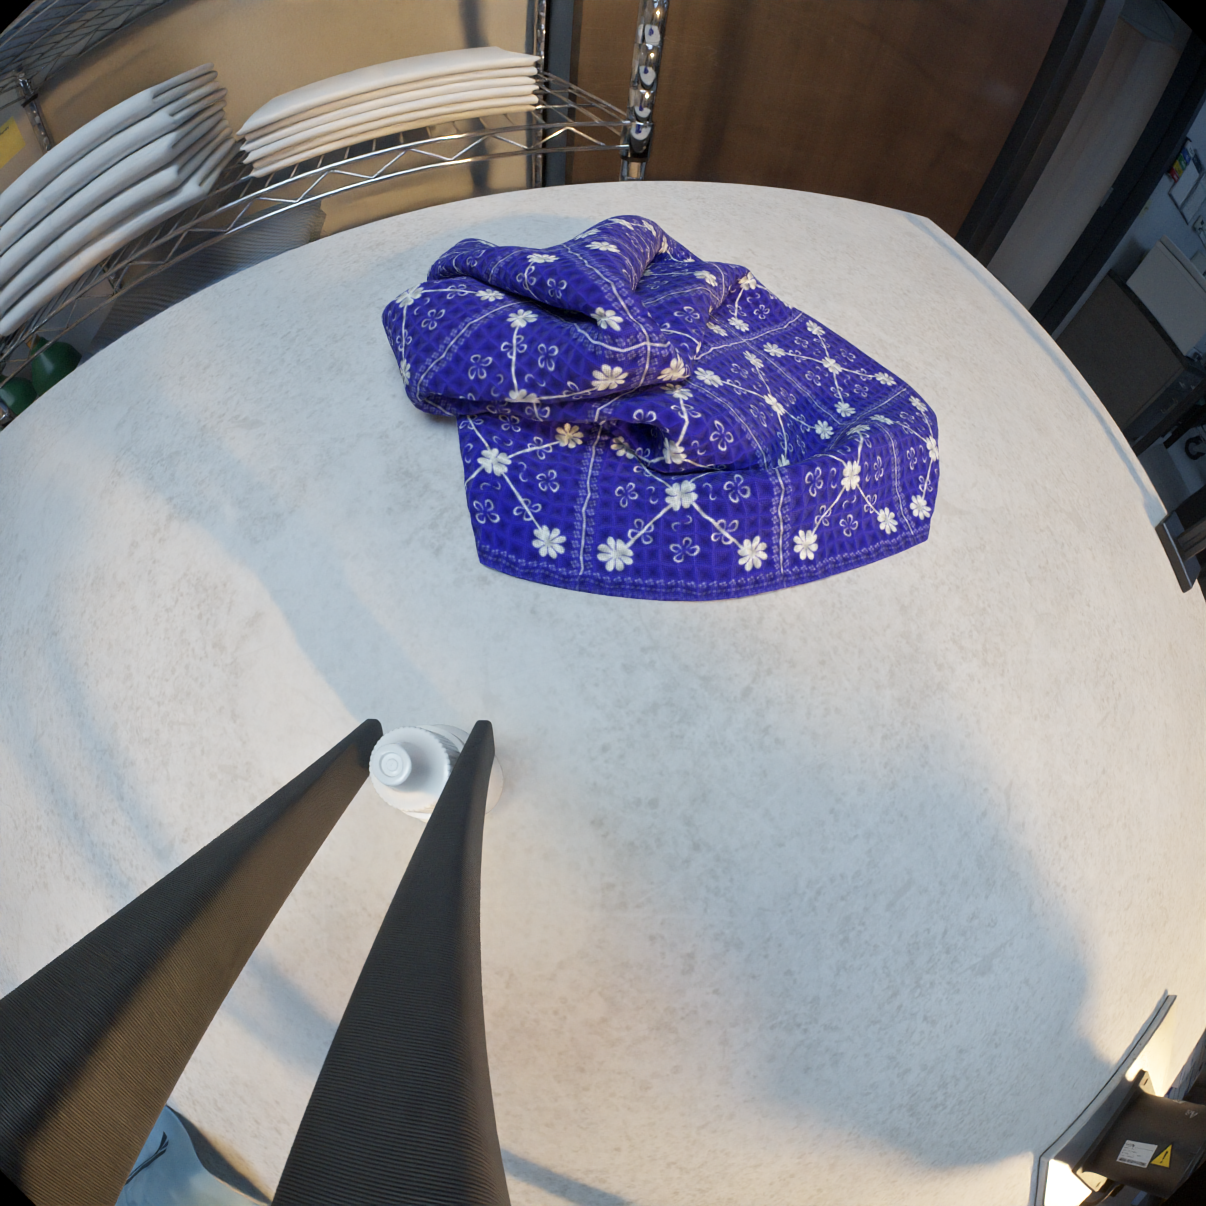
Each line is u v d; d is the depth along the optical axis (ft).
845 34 1.087
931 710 0.517
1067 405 0.828
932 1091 0.317
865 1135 0.299
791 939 0.416
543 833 0.450
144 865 0.374
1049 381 0.854
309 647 0.498
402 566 0.541
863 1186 0.255
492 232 0.824
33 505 0.538
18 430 0.614
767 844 0.455
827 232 0.957
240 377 0.650
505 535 0.542
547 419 0.544
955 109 1.417
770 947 0.413
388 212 2.077
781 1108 0.330
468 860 0.191
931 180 2.011
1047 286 4.144
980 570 0.599
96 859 0.359
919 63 1.162
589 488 0.575
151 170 0.626
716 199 0.961
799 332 0.738
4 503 0.535
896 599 0.569
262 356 0.669
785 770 0.485
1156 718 0.527
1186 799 0.461
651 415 0.504
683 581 0.541
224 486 0.569
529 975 0.393
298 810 0.218
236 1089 0.276
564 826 0.454
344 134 0.873
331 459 0.591
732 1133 0.317
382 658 0.501
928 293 0.904
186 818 0.408
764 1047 0.366
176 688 0.462
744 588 0.545
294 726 0.465
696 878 0.440
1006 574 0.602
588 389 0.488
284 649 0.495
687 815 0.464
